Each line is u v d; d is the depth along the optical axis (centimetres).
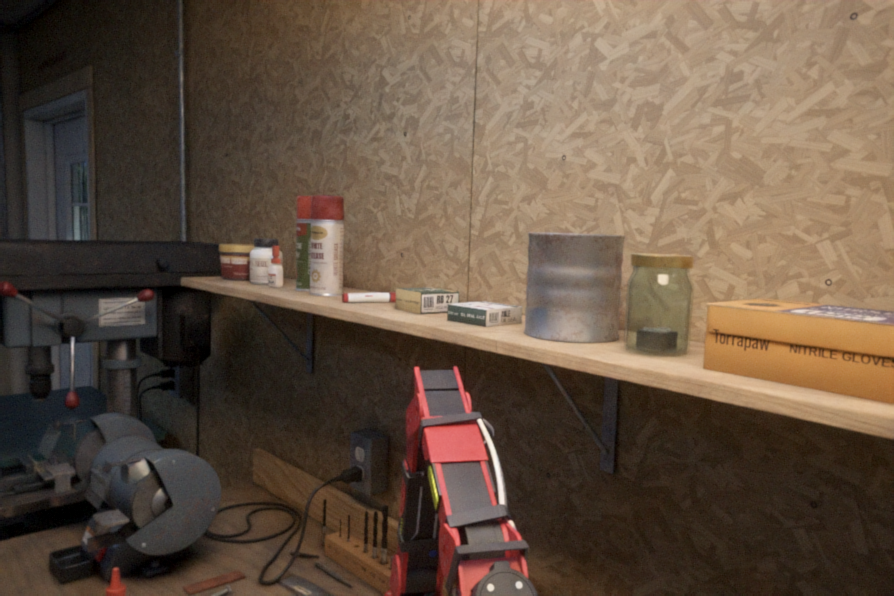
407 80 143.4
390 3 146.3
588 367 83.9
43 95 336.0
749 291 93.8
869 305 83.6
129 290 188.0
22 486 179.4
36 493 176.7
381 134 150.5
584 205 112.6
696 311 99.4
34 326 174.6
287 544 159.3
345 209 161.7
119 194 272.0
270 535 161.9
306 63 170.9
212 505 142.8
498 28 124.5
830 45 85.5
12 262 166.6
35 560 149.7
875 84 82.2
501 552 76.8
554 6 115.3
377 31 149.9
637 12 104.2
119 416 162.3
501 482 82.2
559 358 87.1
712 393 72.6
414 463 99.9
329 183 166.0
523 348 91.4
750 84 92.6
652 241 103.9
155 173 244.6
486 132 127.8
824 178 86.5
